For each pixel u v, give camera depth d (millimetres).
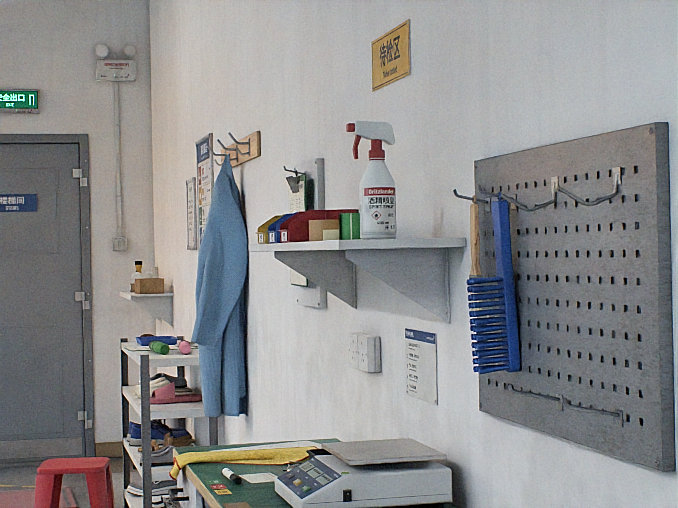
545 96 2043
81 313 7937
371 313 3083
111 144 7977
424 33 2641
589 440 1862
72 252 7926
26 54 7853
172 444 5732
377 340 3006
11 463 7831
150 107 8038
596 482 1889
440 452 2440
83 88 7936
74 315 7926
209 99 5607
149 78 8038
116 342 7977
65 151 7919
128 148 8003
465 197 2230
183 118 6497
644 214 1685
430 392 2638
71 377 7919
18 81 7840
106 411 7959
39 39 7872
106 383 7960
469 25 2378
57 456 7896
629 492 1786
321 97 3545
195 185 6089
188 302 6449
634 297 1717
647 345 1684
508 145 2201
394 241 2378
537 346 2043
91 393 7925
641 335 1699
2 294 7820
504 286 2105
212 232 4763
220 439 5491
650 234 1670
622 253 1748
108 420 7962
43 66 7877
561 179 1940
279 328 4187
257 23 4460
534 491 2119
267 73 4300
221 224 4757
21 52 7845
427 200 2643
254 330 4637
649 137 1667
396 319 2879
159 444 6050
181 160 6611
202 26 5772
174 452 3214
